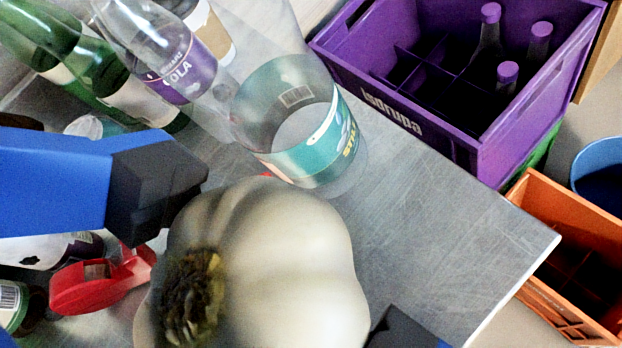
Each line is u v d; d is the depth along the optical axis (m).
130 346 0.382
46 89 0.520
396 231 0.330
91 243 0.425
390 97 0.631
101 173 0.070
